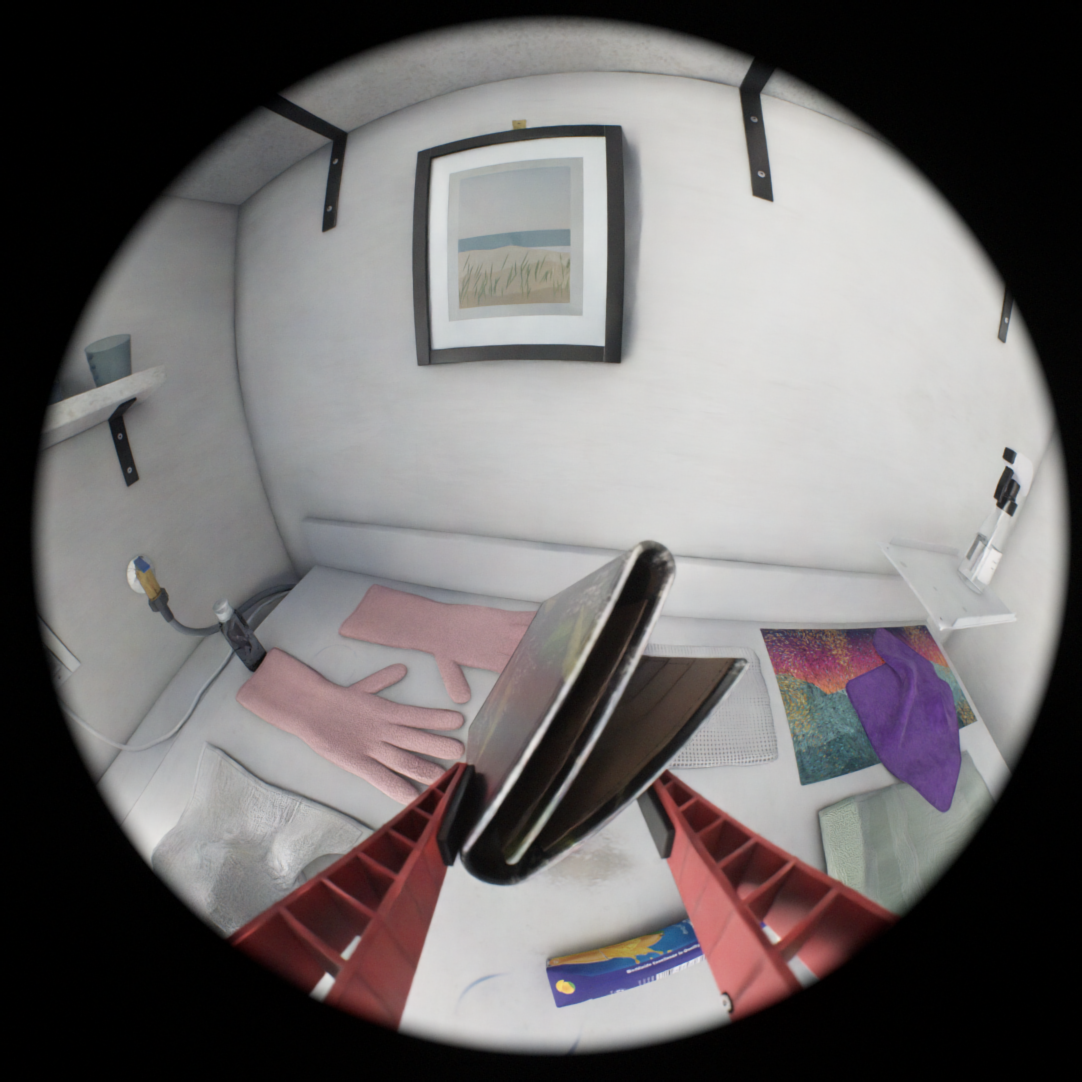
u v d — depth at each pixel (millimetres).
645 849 196
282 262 260
